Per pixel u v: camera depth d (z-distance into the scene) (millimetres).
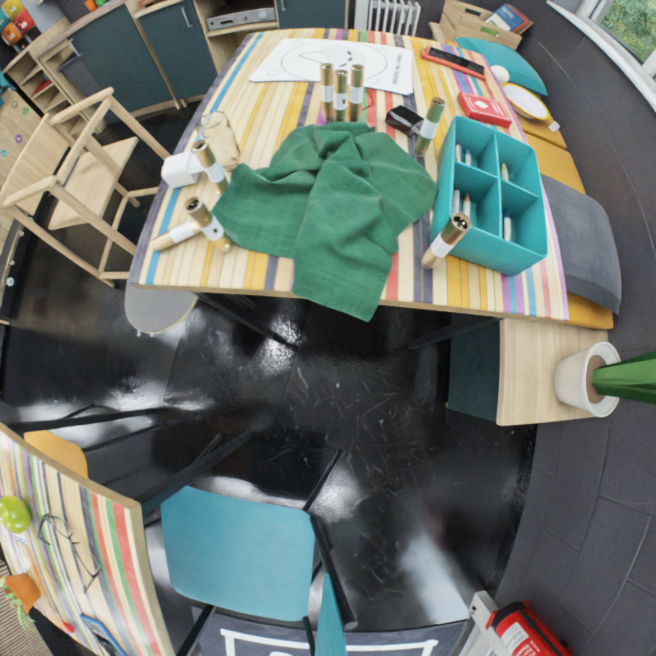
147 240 317
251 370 1019
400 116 324
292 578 486
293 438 976
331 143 302
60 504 246
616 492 420
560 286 306
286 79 369
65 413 969
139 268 310
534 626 376
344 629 798
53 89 834
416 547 889
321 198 302
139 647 191
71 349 1027
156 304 605
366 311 310
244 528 511
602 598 267
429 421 985
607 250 454
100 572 227
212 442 875
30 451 264
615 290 461
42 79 685
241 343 1036
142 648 192
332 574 327
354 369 1020
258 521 515
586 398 426
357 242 302
